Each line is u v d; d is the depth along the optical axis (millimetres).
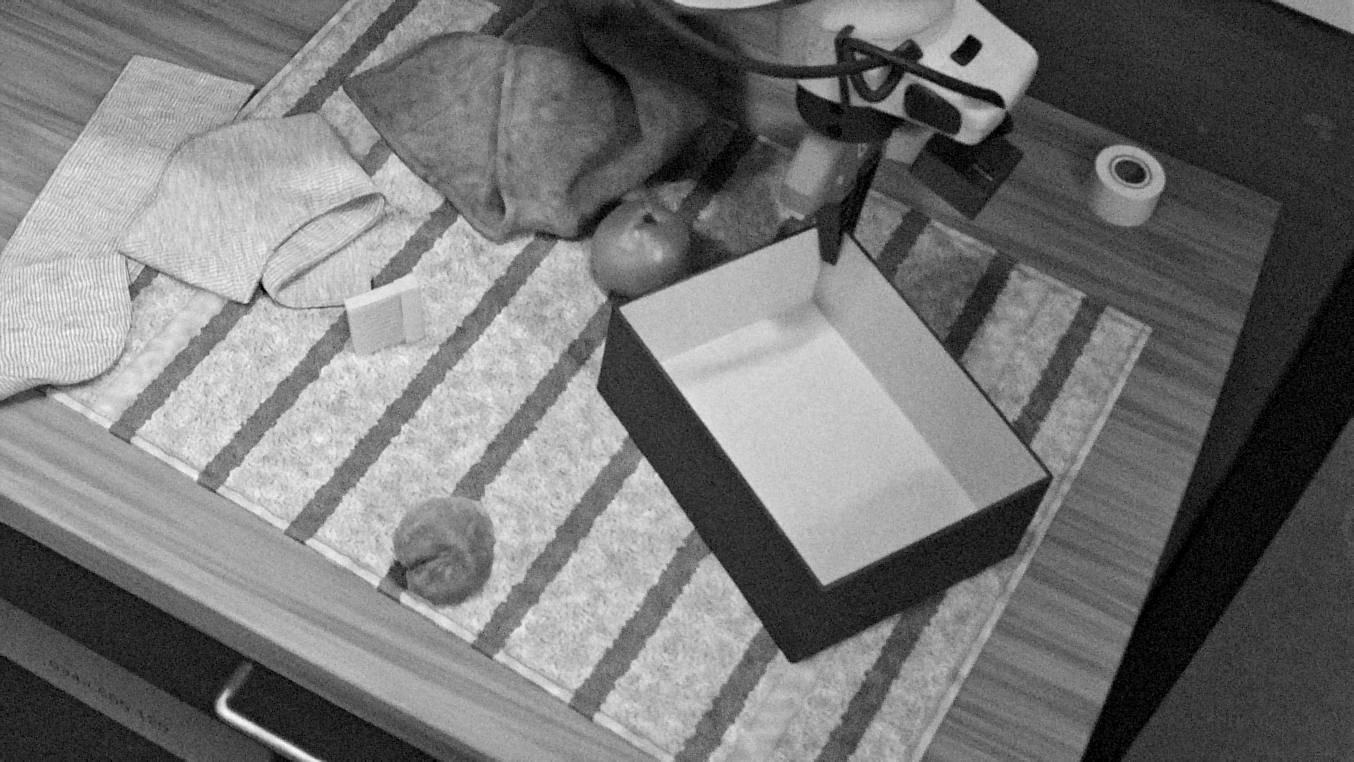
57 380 1165
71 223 1262
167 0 1391
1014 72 959
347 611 1073
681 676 1024
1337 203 1167
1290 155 1169
